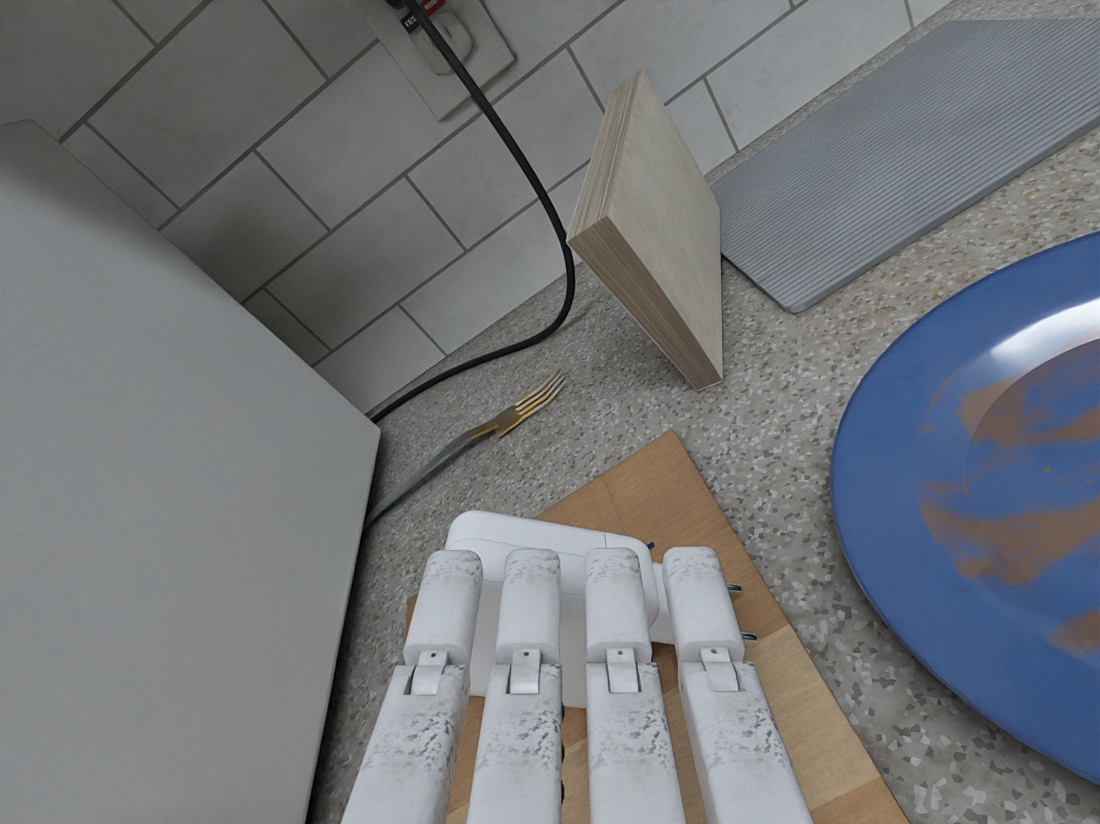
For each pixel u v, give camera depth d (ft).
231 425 1.083
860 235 1.013
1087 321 0.656
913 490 0.622
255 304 1.606
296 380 1.340
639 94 1.112
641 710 0.364
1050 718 0.436
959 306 0.737
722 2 1.383
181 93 1.328
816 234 1.089
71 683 0.650
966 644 0.498
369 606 1.127
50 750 0.603
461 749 0.766
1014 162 0.918
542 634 0.421
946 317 0.738
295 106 1.373
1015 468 0.609
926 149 1.072
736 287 1.149
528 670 0.402
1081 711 0.432
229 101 1.349
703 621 0.427
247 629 0.876
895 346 0.750
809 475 0.765
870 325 0.881
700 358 0.951
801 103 1.529
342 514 1.215
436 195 1.522
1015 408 0.651
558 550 0.590
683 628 0.427
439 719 0.361
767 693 0.600
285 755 0.817
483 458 1.256
